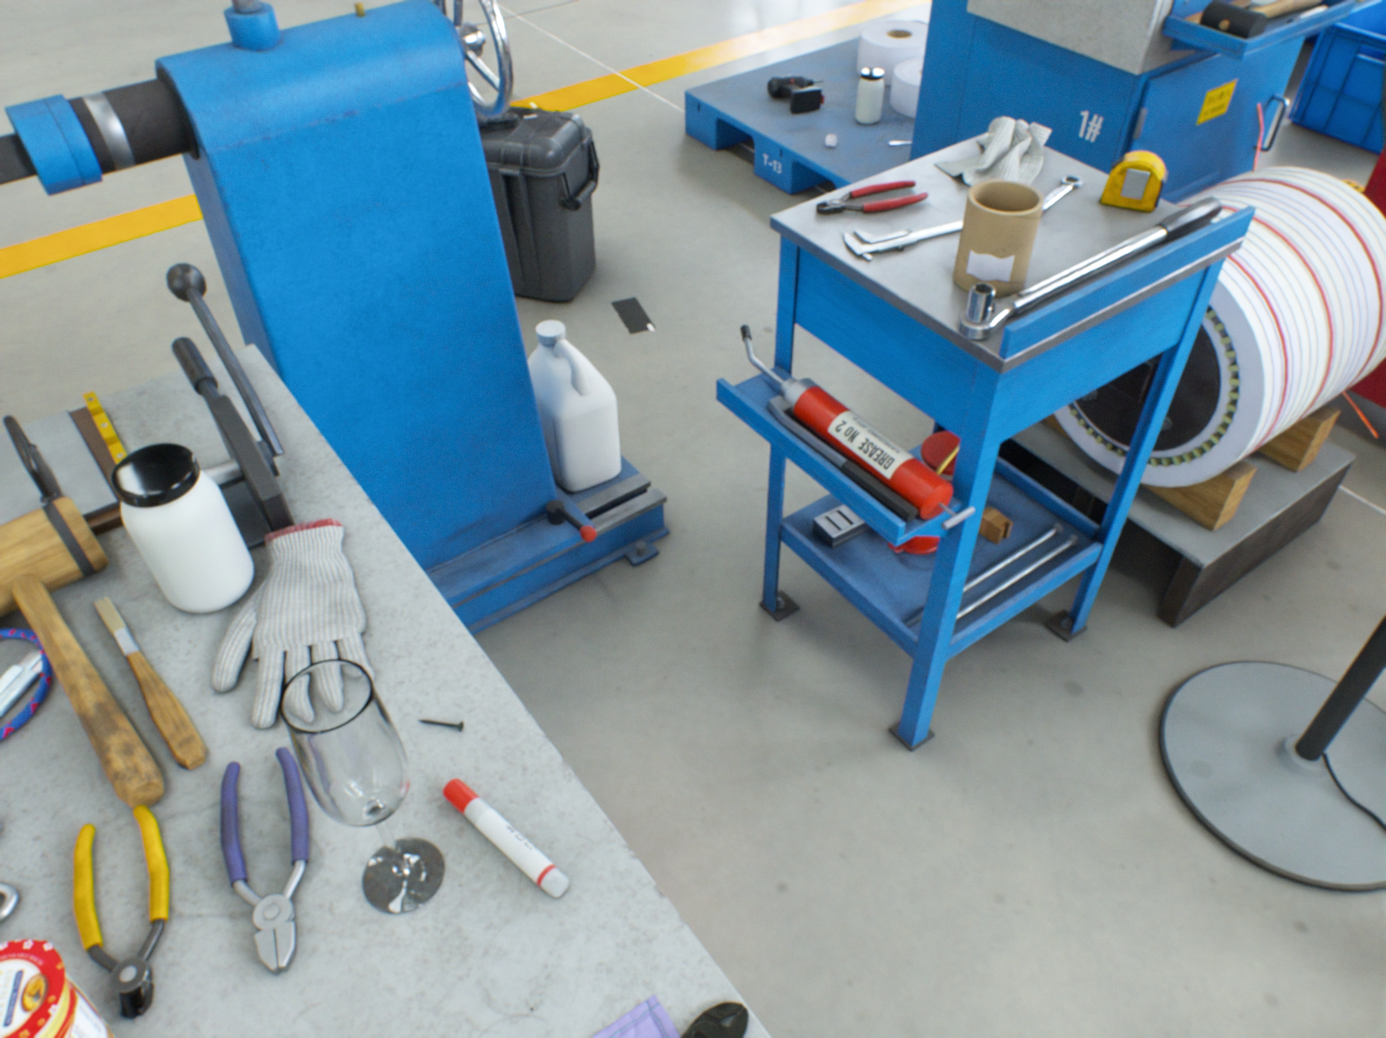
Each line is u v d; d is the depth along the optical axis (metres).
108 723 0.799
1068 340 1.274
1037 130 1.522
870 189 1.457
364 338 1.554
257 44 1.306
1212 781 1.685
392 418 1.659
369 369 1.587
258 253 1.393
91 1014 0.630
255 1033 0.673
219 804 0.792
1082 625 1.921
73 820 0.783
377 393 1.618
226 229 1.385
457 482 1.808
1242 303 1.589
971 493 1.345
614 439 2.027
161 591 0.947
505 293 1.659
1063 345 1.274
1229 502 1.826
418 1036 0.671
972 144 1.575
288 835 0.773
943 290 1.289
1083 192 1.464
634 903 0.732
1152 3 2.011
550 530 1.953
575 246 2.665
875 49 3.309
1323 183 1.784
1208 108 2.310
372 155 1.413
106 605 0.919
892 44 3.301
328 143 1.370
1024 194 1.253
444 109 1.438
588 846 0.764
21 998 0.583
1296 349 1.635
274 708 0.841
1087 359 1.333
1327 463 1.992
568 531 1.951
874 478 1.352
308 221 1.410
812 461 1.400
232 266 1.462
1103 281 1.225
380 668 0.882
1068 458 2.010
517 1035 0.670
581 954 0.707
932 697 1.674
